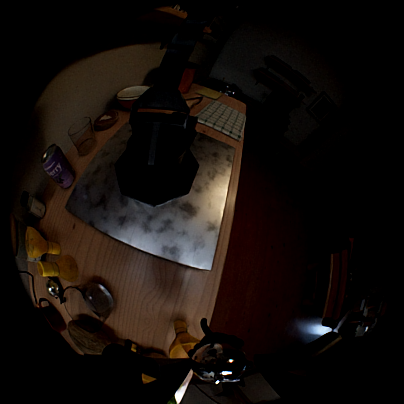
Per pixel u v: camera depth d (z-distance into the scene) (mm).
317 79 768
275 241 1514
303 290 1405
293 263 1504
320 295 1508
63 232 152
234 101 656
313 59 466
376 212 1367
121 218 222
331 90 777
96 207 205
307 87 920
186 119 179
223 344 57
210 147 378
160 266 228
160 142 206
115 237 204
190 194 297
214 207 307
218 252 282
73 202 179
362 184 1919
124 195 238
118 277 185
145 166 202
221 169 359
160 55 298
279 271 1376
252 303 1112
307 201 2195
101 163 237
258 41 582
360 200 1417
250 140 1928
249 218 1490
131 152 193
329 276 934
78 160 217
